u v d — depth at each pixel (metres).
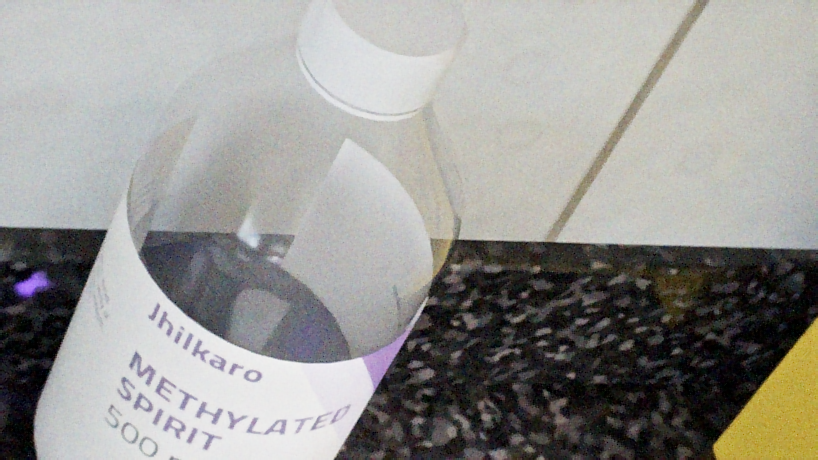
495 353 0.668
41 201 0.576
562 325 0.664
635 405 0.699
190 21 0.534
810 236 0.674
